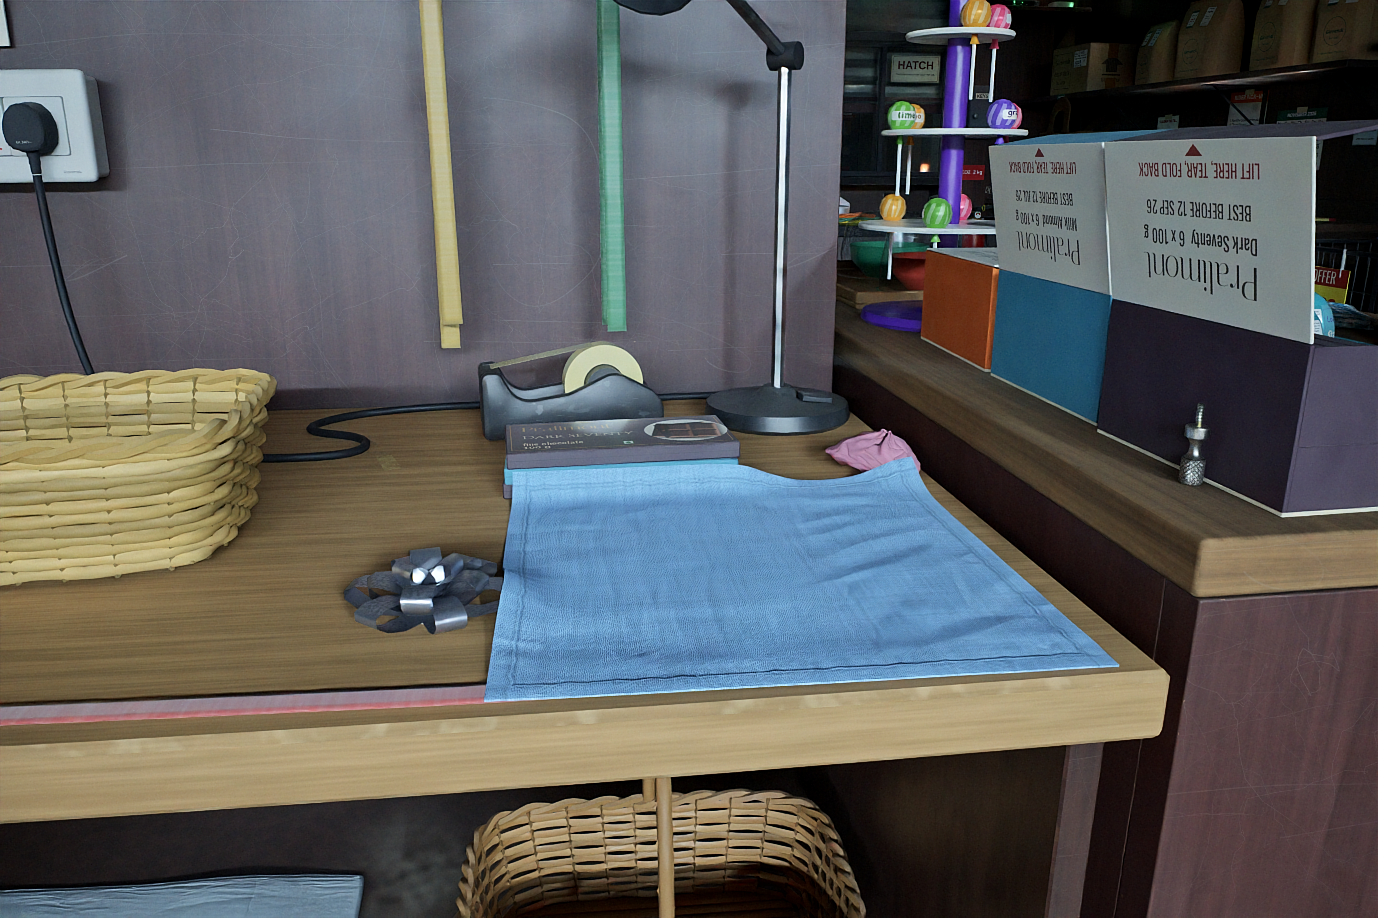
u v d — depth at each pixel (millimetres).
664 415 906
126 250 879
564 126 898
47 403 660
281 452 792
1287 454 490
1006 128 999
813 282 967
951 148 1046
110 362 904
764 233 948
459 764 414
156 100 849
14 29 820
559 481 675
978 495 723
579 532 611
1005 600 518
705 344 971
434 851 945
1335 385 479
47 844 950
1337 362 476
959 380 808
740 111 914
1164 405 583
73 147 816
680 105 906
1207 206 522
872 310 1100
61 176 821
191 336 907
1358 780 518
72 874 910
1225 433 533
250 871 917
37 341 891
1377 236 2981
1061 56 4448
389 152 885
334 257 904
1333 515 498
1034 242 732
